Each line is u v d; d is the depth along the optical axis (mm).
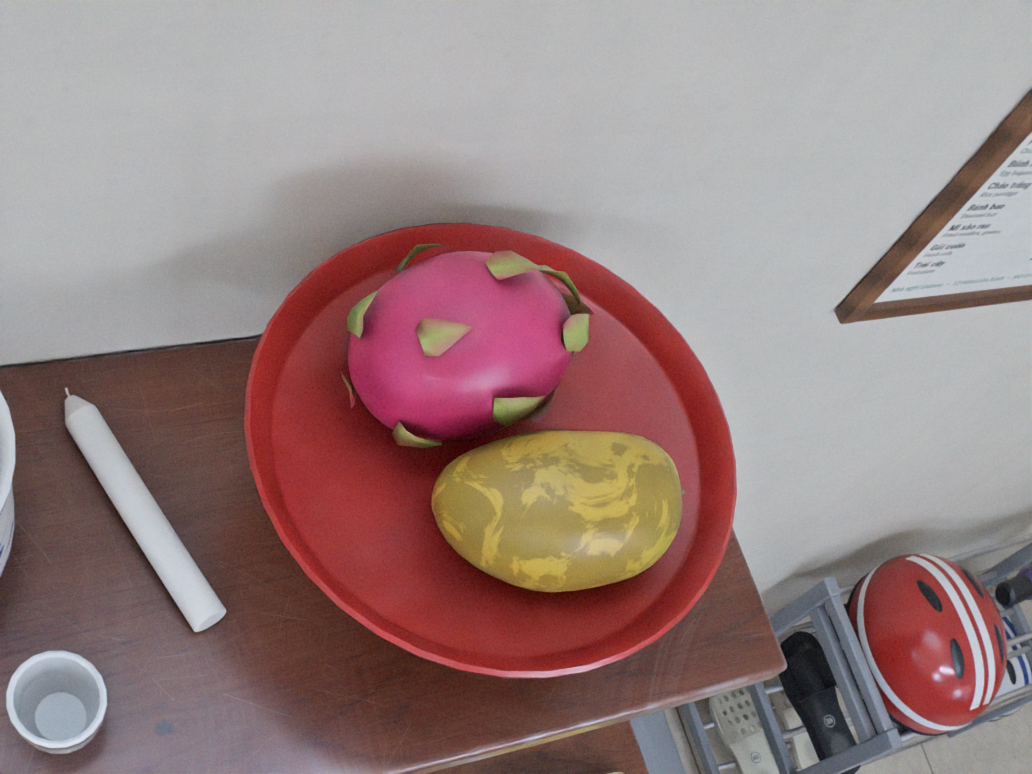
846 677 1583
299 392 539
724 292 793
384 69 498
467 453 500
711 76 572
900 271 817
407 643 471
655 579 540
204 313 623
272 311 643
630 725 1133
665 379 601
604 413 589
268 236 580
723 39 548
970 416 1263
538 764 1086
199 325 632
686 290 773
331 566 497
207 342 650
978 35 604
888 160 699
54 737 508
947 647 1501
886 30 578
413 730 566
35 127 461
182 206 538
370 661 579
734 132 623
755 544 1462
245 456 617
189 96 475
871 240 791
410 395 492
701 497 568
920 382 1098
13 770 500
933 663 1501
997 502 1749
